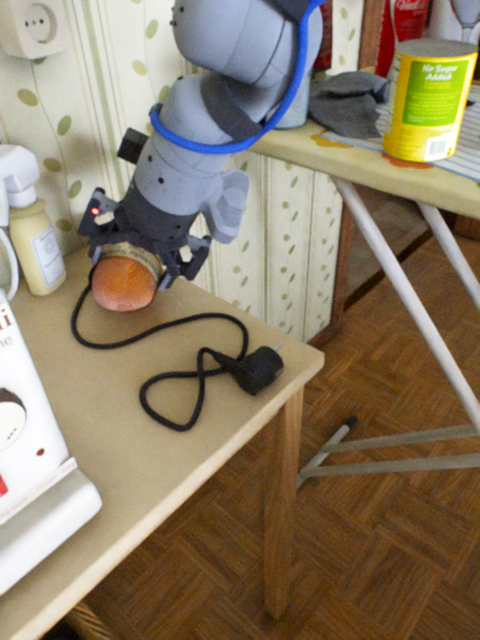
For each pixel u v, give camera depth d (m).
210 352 0.545
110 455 0.470
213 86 0.388
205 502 1.195
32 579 0.384
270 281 1.228
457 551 1.085
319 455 1.259
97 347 0.582
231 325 0.610
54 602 0.372
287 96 0.366
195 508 1.184
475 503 1.169
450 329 1.644
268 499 0.740
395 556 1.081
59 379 0.549
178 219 0.484
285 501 0.722
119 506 0.429
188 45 0.341
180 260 0.596
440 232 0.788
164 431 0.489
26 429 0.342
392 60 0.733
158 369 0.556
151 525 0.432
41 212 0.629
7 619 0.363
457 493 1.191
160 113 0.423
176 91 0.398
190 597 1.031
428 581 1.039
